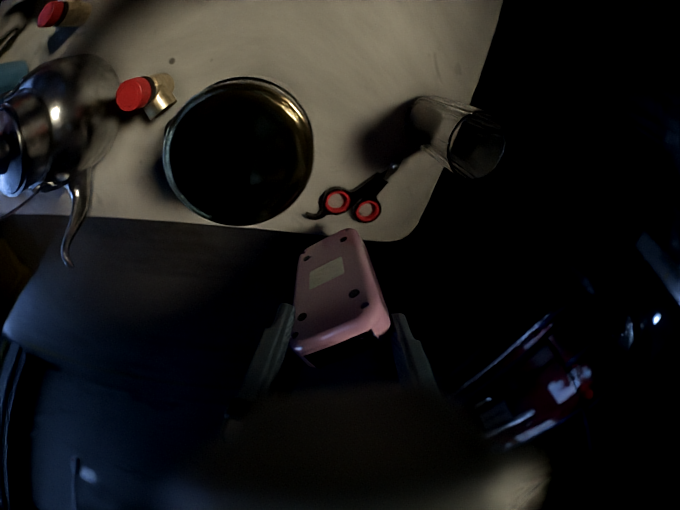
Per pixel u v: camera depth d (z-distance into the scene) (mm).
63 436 1259
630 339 996
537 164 1176
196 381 2079
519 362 1363
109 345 1561
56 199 210
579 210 1521
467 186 1212
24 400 1145
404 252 1435
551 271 1717
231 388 2250
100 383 2027
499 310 2208
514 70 808
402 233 364
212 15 150
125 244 1055
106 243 1019
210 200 136
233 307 1481
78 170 152
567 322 1152
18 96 55
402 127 263
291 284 1438
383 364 2380
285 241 1244
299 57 199
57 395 1583
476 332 2401
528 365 1293
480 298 1956
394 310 1788
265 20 167
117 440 1666
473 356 1794
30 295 1051
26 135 73
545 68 783
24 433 826
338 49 199
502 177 1206
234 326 1602
